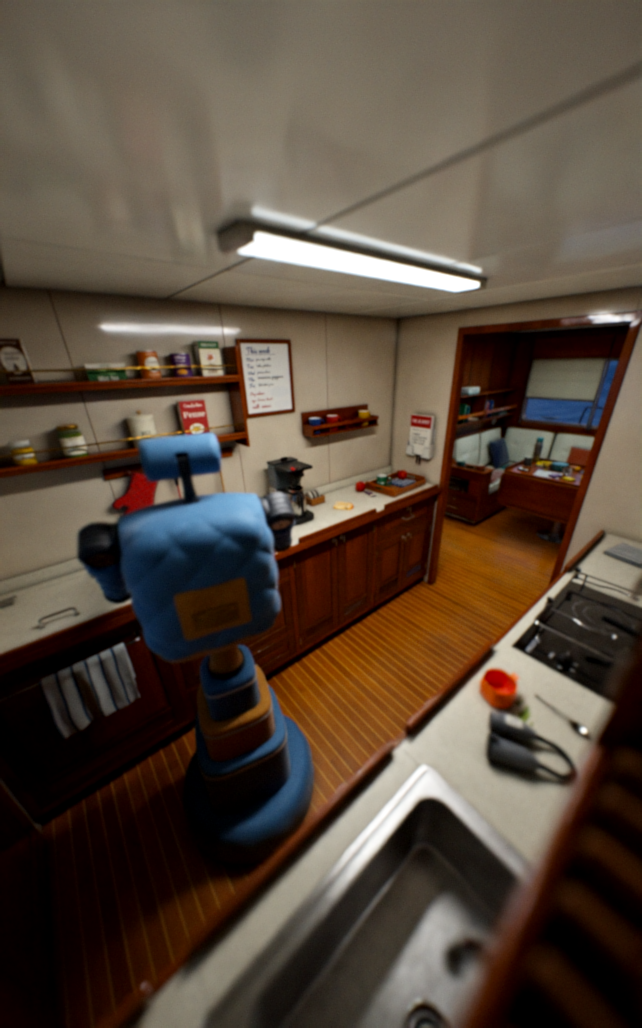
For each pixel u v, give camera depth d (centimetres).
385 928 69.1
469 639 236.3
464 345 215.2
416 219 71.7
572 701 95.2
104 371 137.7
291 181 55.4
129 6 27.8
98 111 39.1
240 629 99.3
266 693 131.2
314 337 204.8
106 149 46.0
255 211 66.0
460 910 71.1
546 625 121.4
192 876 130.1
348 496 242.8
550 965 18.8
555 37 31.5
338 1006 60.9
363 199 62.2
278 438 211.1
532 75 35.7
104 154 47.1
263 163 50.2
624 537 178.9
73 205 61.7
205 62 33.1
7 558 144.7
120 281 117.7
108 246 83.2
